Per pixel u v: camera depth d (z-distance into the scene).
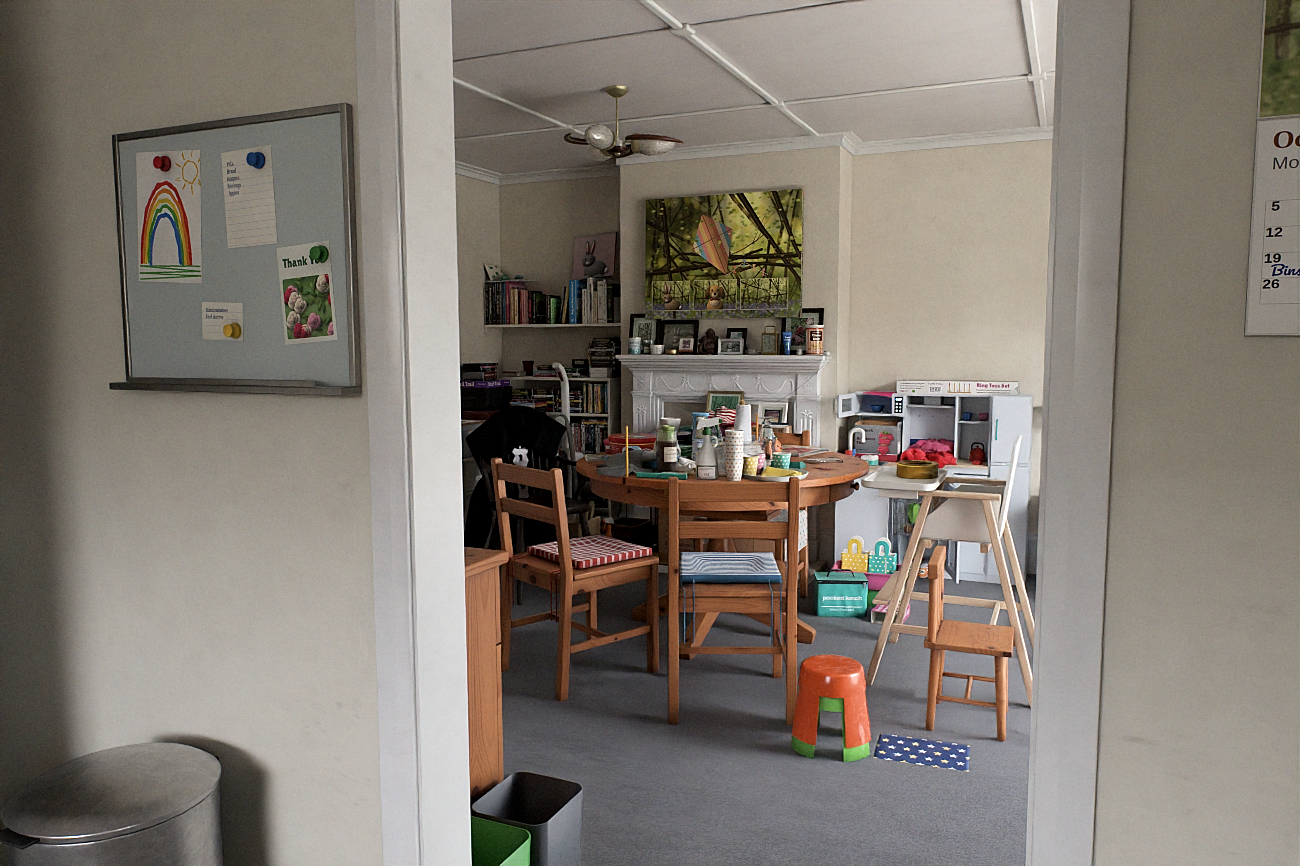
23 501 1.752
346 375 1.390
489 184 6.170
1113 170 0.945
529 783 2.001
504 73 3.847
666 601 4.189
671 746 2.948
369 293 1.350
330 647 1.466
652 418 5.554
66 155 1.616
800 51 3.566
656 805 2.575
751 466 3.535
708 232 5.329
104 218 1.591
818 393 5.146
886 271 5.277
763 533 3.061
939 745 2.948
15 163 1.674
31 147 1.652
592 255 5.960
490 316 6.141
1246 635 0.949
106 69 1.556
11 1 1.639
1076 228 0.965
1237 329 0.928
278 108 1.411
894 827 2.455
